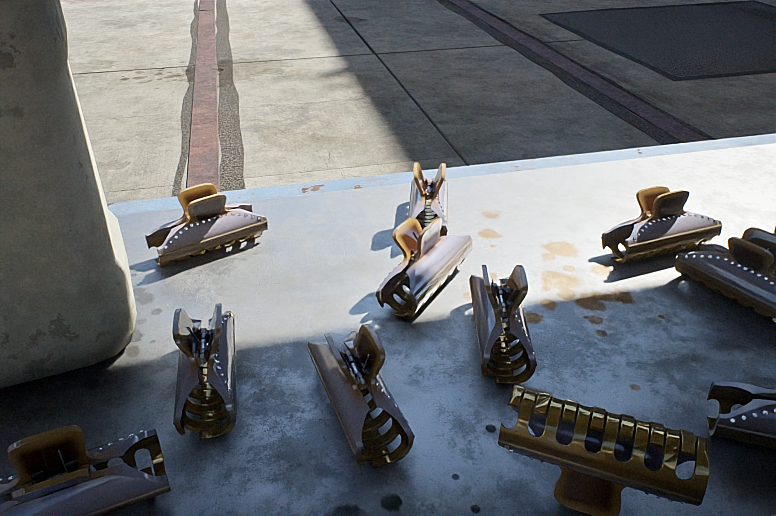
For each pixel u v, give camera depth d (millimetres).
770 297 414
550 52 1933
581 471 290
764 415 321
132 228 540
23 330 354
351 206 571
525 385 378
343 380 341
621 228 494
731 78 1713
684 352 402
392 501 310
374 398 328
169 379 384
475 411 360
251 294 458
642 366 391
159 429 350
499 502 310
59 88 319
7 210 324
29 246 337
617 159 673
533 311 439
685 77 1719
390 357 399
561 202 576
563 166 643
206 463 331
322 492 315
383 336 417
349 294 457
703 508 306
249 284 468
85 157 349
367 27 2239
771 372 386
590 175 624
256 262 494
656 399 368
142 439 315
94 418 358
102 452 297
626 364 393
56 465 287
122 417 358
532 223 543
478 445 340
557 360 396
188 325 361
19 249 336
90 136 1382
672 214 487
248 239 523
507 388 376
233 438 345
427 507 308
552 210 563
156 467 323
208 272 482
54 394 374
